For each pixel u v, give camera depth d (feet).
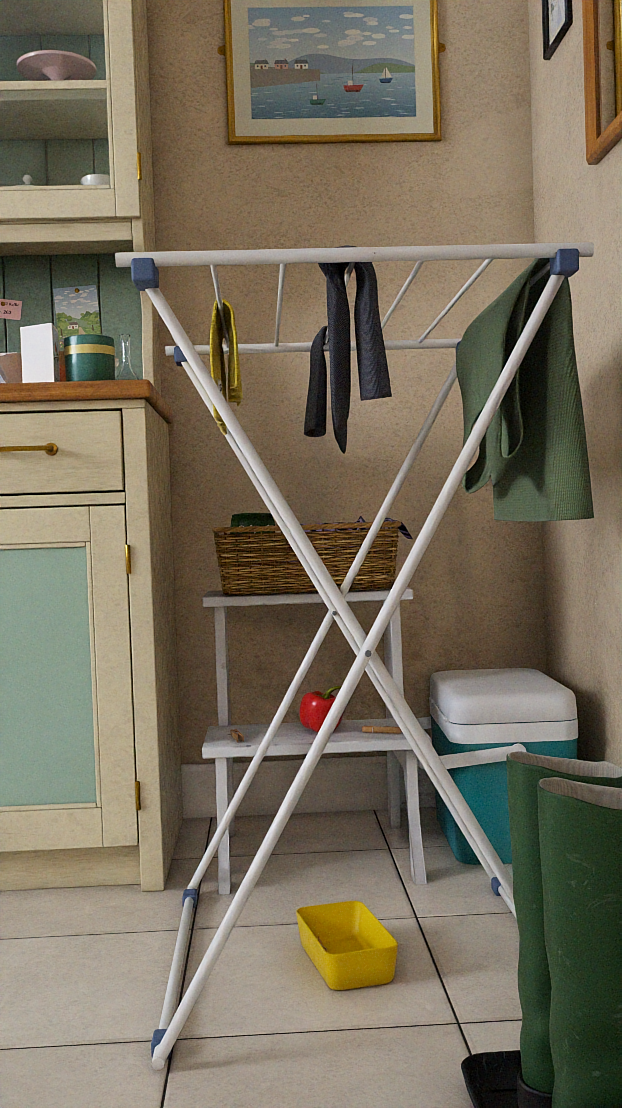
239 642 7.512
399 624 6.678
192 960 5.019
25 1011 4.542
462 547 7.569
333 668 7.550
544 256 3.918
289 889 5.951
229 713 6.839
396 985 4.674
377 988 4.650
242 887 3.985
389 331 7.495
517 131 7.495
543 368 4.589
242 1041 4.213
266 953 5.072
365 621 7.551
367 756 7.570
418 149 7.465
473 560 7.575
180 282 7.413
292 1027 4.317
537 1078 3.510
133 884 6.125
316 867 6.318
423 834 6.910
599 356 6.197
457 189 7.487
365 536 6.438
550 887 3.111
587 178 6.301
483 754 6.171
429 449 7.535
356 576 6.467
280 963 4.951
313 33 7.393
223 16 7.371
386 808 7.547
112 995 4.670
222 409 3.978
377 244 7.472
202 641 7.499
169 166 7.385
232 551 6.382
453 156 7.479
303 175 7.432
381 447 7.518
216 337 4.896
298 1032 4.281
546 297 3.965
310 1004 4.518
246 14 7.367
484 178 7.494
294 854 6.582
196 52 7.369
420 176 7.472
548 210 7.148
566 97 6.657
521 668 7.281
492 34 7.465
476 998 4.521
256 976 4.817
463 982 4.682
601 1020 3.053
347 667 7.555
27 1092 3.883
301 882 6.061
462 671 7.234
